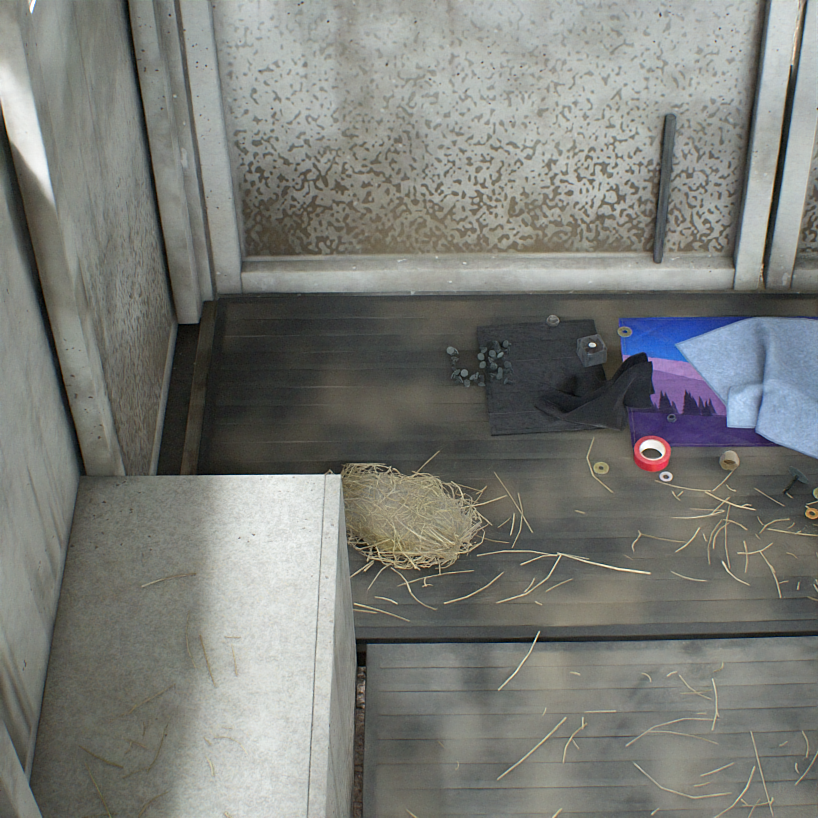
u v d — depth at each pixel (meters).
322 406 2.746
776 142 2.687
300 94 2.667
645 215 2.843
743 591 2.472
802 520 2.561
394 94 2.666
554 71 2.629
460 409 2.735
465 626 2.442
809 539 2.535
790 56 2.563
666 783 2.251
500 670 2.389
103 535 2.090
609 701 2.347
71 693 1.928
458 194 2.815
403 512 2.510
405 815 2.228
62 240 1.869
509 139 2.730
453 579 2.500
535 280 2.915
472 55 2.610
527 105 2.680
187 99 2.641
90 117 2.222
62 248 1.876
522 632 2.433
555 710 2.338
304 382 2.782
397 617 2.456
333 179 2.794
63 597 2.024
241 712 1.908
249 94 2.667
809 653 2.390
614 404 2.674
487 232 2.875
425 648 2.418
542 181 2.793
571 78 2.639
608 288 2.927
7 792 1.587
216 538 2.083
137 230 2.572
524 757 2.281
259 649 1.968
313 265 2.916
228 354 2.832
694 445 2.668
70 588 2.033
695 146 2.734
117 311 2.417
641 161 2.759
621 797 2.240
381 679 2.383
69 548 2.076
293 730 1.891
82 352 1.996
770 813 2.213
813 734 2.297
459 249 2.904
